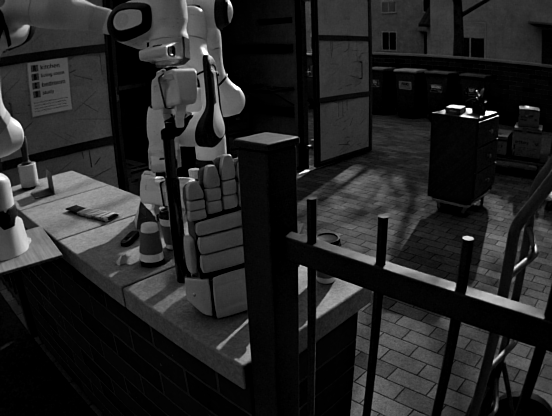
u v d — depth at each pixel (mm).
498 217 3617
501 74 7706
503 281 916
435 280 521
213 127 1226
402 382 1874
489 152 3639
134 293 1055
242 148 651
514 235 877
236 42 5423
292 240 654
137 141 6251
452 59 8313
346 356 1109
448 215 3712
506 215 3651
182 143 1276
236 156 5510
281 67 5049
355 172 5018
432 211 3815
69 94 2996
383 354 2074
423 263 2929
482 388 1010
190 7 1259
